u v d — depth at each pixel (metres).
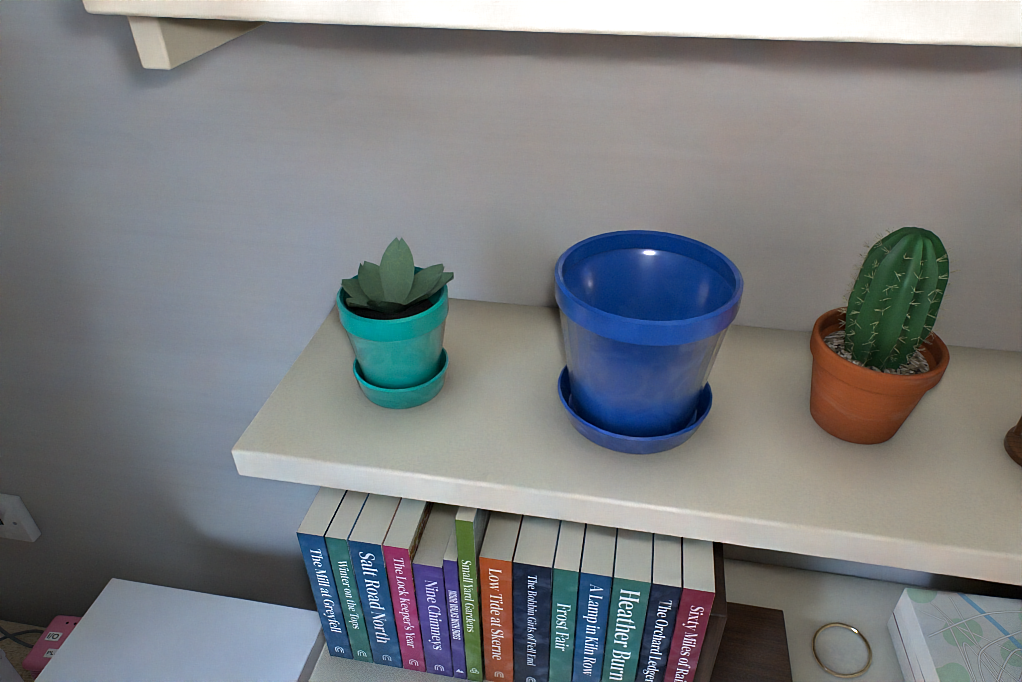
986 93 0.525
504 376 0.611
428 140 0.625
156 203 0.716
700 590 0.594
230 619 0.902
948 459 0.528
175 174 0.693
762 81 0.548
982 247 0.590
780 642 0.743
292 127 0.642
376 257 0.705
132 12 0.359
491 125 0.607
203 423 0.896
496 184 0.637
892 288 0.473
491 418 0.568
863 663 0.750
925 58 0.519
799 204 0.597
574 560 0.618
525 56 0.569
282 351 0.801
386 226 0.683
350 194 0.670
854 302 0.506
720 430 0.555
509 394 0.591
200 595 0.930
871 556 0.482
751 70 0.545
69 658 0.863
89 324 0.832
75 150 0.698
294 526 0.985
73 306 0.820
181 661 0.858
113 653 0.867
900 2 0.297
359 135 0.634
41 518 1.089
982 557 0.464
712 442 0.544
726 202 0.608
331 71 0.605
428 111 0.610
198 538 1.044
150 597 0.929
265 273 0.742
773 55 0.536
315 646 0.880
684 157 0.592
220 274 0.754
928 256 0.464
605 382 0.499
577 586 0.620
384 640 0.723
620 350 0.471
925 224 0.588
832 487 0.507
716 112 0.567
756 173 0.589
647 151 0.595
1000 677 0.668
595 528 0.646
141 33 0.396
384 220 0.679
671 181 0.606
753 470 0.520
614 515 0.505
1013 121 0.533
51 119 0.683
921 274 0.465
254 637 0.882
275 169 0.669
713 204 0.611
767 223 0.612
